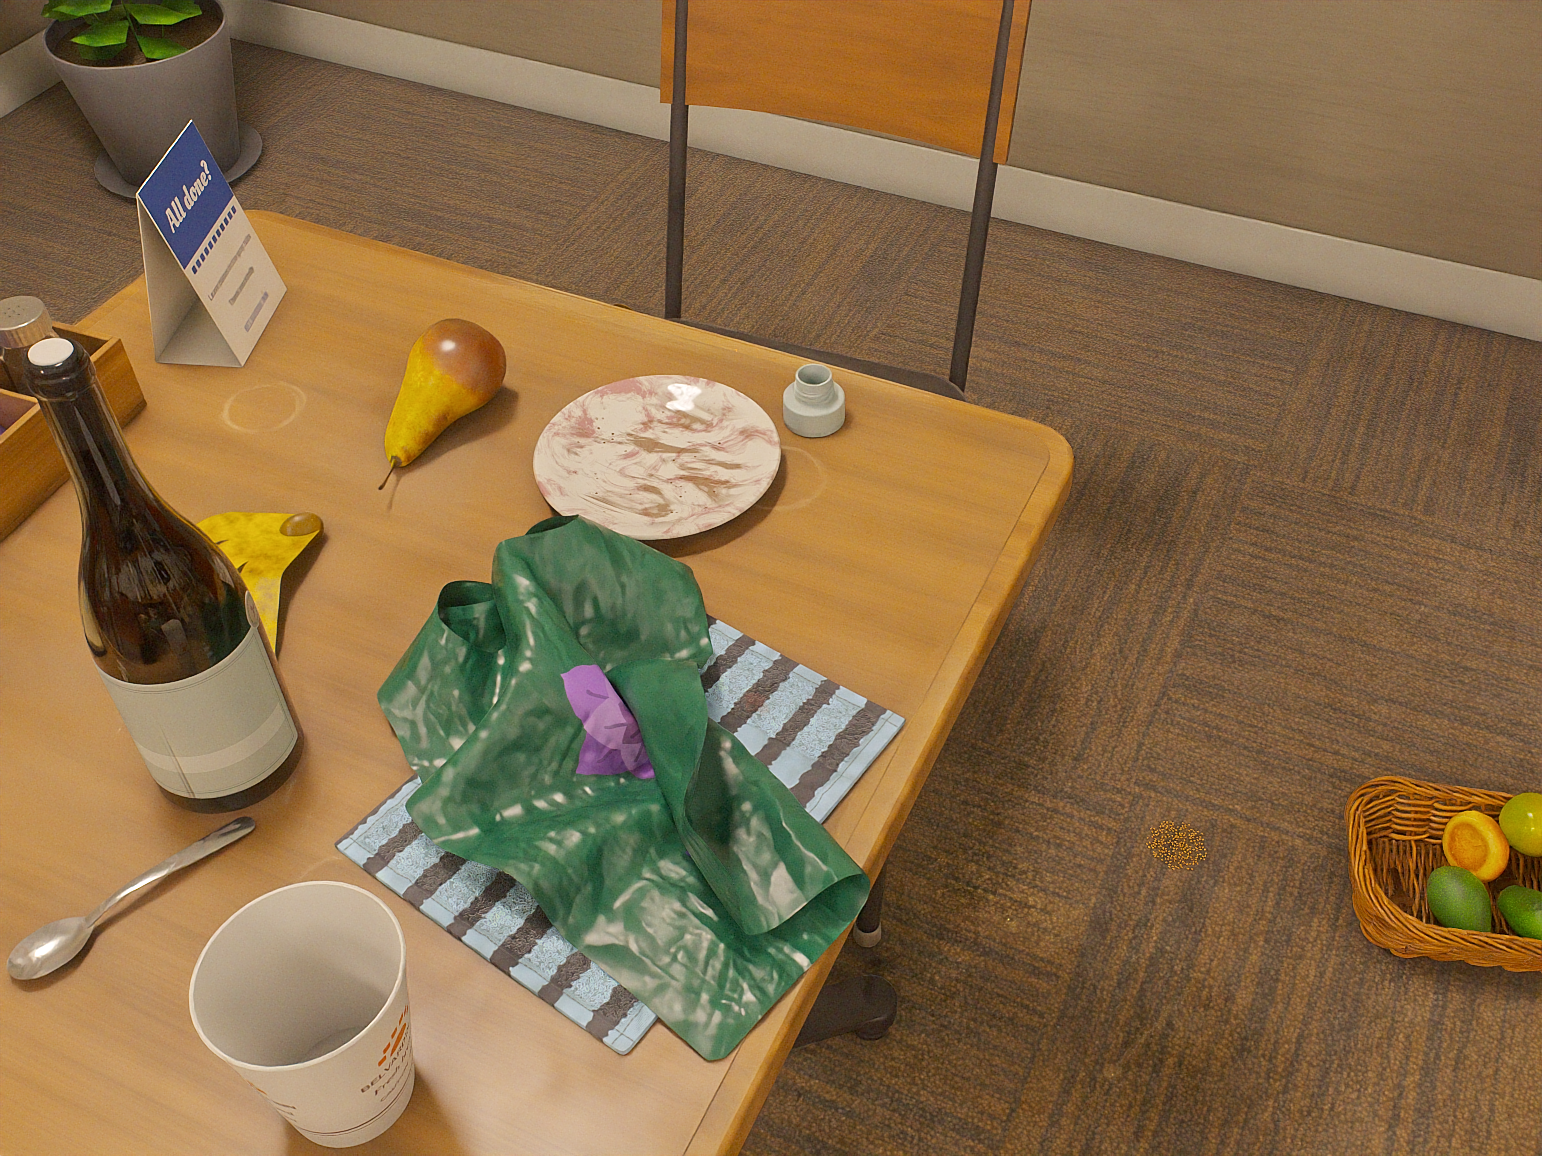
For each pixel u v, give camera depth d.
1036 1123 1.511
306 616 0.979
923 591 0.982
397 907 0.827
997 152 1.489
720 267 2.550
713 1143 0.733
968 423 1.098
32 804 0.881
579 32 2.770
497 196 2.718
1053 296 2.472
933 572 0.994
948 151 2.597
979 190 1.513
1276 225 2.420
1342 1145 1.490
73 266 2.591
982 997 1.607
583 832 0.819
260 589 0.971
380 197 2.724
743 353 1.161
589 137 2.854
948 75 1.481
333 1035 0.771
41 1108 0.753
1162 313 2.433
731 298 2.488
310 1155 0.733
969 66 1.467
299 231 1.291
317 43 3.060
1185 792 1.784
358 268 1.251
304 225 1.299
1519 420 2.231
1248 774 1.800
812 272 2.534
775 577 0.994
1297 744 1.829
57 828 0.869
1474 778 1.790
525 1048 0.768
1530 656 1.918
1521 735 1.832
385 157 2.819
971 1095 1.532
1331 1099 1.522
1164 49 2.318
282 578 1.004
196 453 1.093
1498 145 2.200
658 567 0.944
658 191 2.718
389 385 1.143
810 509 1.039
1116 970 1.625
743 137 2.755
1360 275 2.413
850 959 1.641
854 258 2.560
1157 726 1.853
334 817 0.869
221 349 1.177
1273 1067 1.547
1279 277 2.475
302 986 0.745
